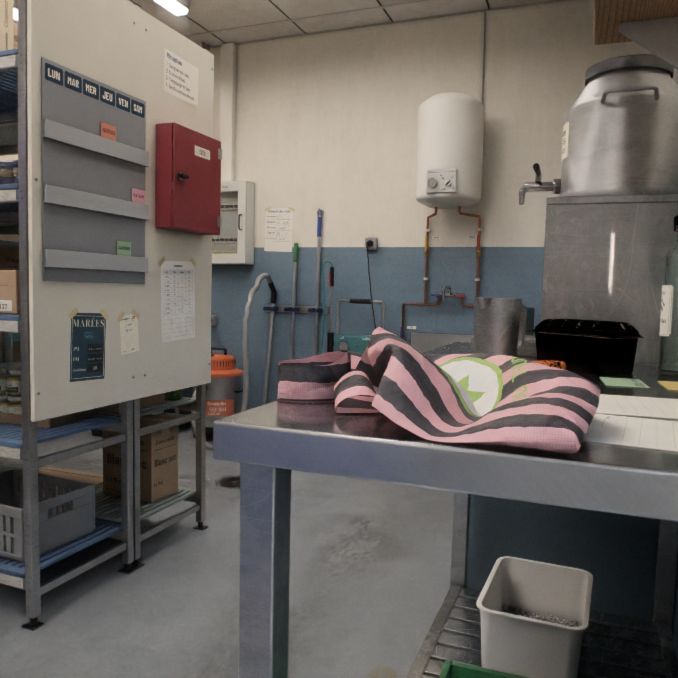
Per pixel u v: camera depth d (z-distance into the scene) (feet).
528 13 12.075
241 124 14.464
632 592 5.616
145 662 5.583
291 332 14.122
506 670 4.239
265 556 2.083
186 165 7.430
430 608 6.686
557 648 4.082
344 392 2.210
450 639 4.763
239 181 14.108
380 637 6.098
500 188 12.475
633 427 2.085
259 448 2.009
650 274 4.079
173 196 7.245
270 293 14.465
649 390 2.971
